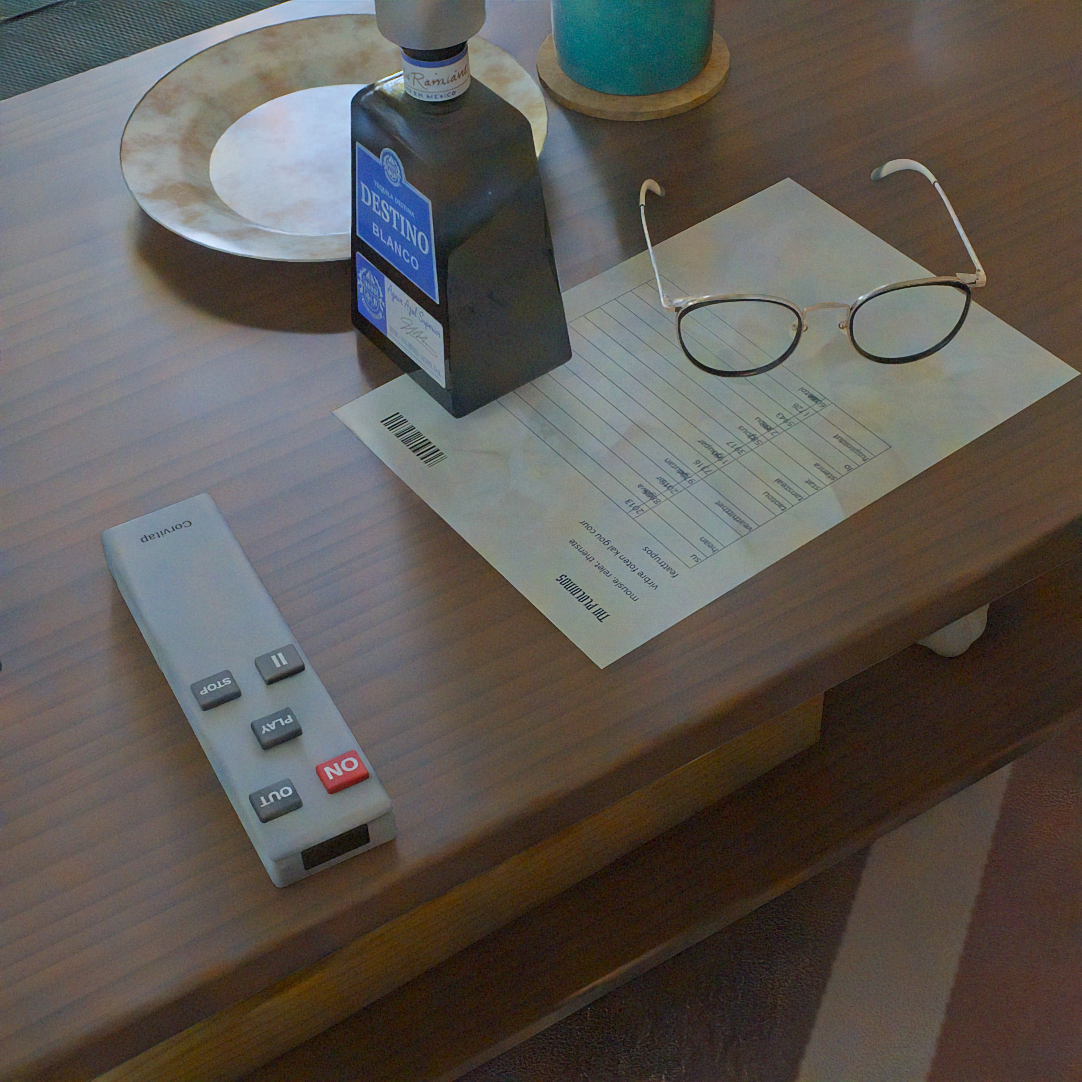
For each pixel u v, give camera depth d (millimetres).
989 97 961
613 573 751
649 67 947
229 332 859
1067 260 872
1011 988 1096
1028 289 859
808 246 885
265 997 872
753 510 771
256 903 655
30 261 900
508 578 751
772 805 989
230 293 878
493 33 1017
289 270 887
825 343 838
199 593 724
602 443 801
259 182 926
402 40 717
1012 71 976
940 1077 1060
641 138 948
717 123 954
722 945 1123
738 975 1109
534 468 792
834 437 798
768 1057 1072
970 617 1025
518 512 776
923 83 971
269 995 873
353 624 739
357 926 663
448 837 670
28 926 651
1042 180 913
